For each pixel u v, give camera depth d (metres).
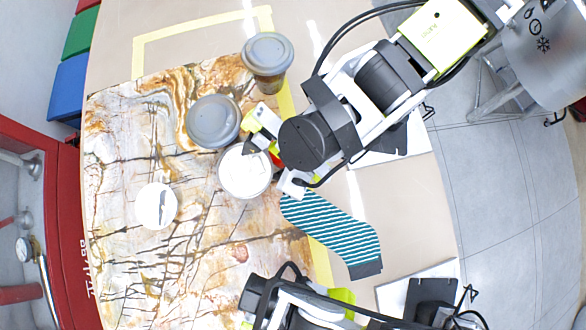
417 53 0.228
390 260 0.497
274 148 0.347
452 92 1.424
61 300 0.553
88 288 0.703
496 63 1.501
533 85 0.877
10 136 0.475
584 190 1.282
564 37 0.572
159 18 0.633
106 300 0.464
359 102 0.240
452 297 0.452
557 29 0.592
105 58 0.604
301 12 0.635
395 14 0.968
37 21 0.734
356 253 0.495
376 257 0.493
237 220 0.513
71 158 0.760
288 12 0.635
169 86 0.580
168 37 0.616
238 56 0.599
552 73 0.735
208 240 0.503
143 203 0.469
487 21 0.192
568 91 0.712
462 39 0.205
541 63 0.769
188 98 0.572
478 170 1.312
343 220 0.510
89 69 0.597
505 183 1.295
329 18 0.632
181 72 0.589
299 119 0.237
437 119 1.378
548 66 0.738
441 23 0.211
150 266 0.487
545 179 1.302
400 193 0.529
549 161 1.334
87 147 0.544
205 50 0.604
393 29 1.013
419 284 0.467
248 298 0.287
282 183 0.313
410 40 0.227
